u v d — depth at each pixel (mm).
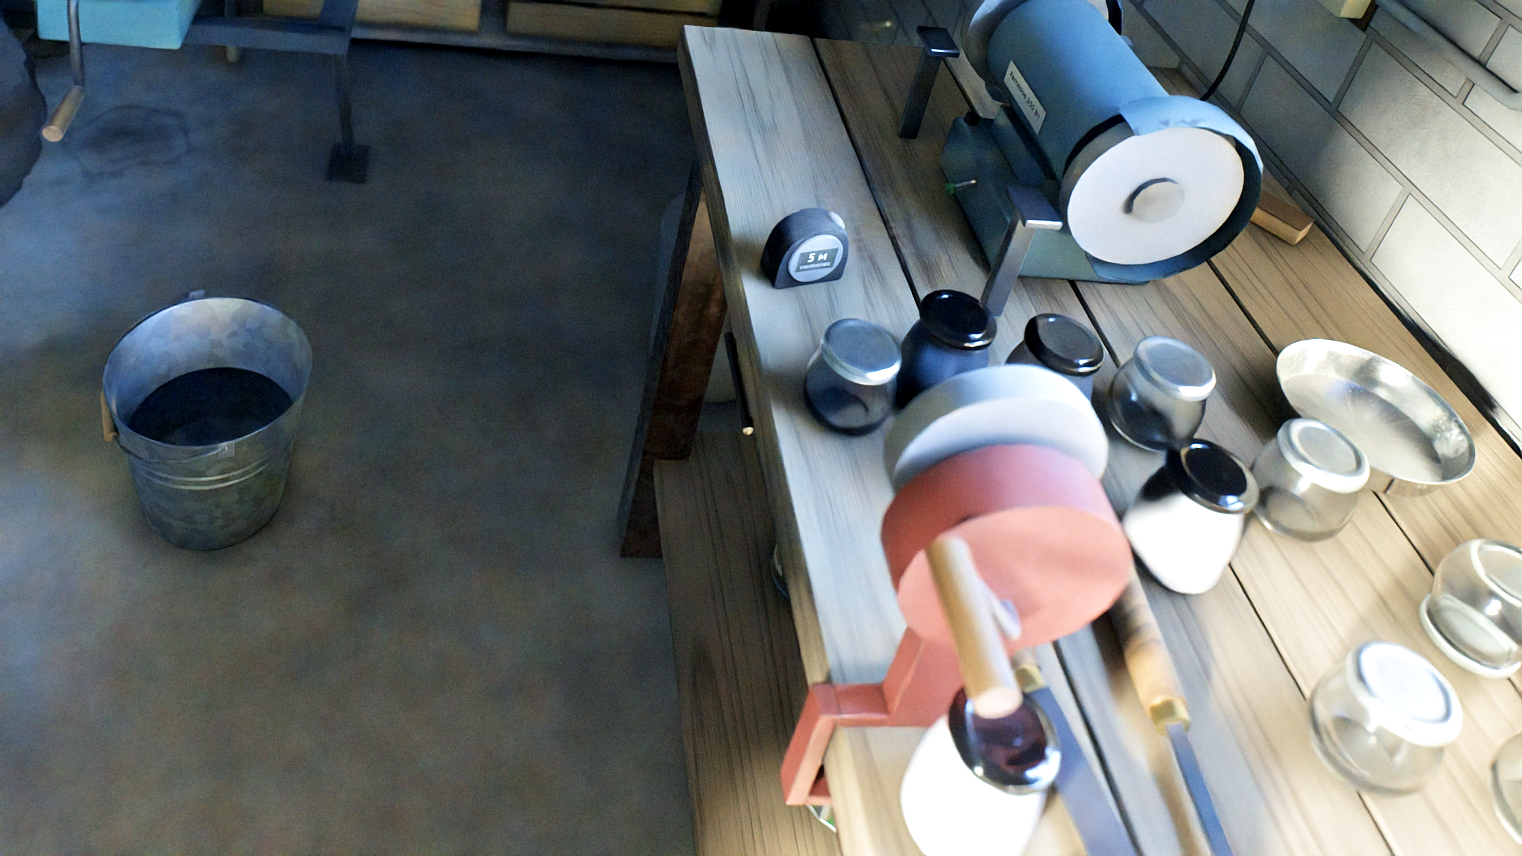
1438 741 705
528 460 1941
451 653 1646
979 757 638
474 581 1744
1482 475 993
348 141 2490
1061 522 634
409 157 2584
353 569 1735
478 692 1604
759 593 1541
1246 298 1153
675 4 2829
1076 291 1132
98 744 1486
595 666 1657
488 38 2822
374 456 1908
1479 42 1114
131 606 1643
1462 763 771
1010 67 1168
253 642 1623
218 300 1801
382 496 1846
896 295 1090
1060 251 1116
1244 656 817
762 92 1359
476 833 1456
